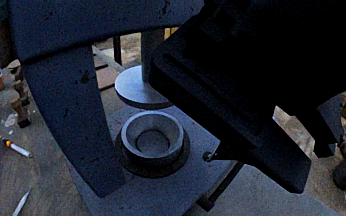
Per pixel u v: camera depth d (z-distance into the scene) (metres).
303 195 0.185
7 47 0.866
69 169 0.200
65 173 0.205
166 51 0.051
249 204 0.191
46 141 0.248
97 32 0.083
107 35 0.089
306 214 0.152
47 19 0.058
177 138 0.245
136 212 0.166
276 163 0.055
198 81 0.052
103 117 0.122
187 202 0.185
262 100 0.058
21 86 0.300
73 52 0.082
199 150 0.262
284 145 0.059
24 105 0.315
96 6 0.074
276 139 0.059
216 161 0.244
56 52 0.072
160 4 0.104
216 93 0.051
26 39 0.053
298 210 0.163
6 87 0.373
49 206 0.149
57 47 0.069
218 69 0.054
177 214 0.169
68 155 0.109
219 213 0.182
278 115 1.687
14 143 0.217
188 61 0.052
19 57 0.054
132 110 0.334
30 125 0.270
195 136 0.289
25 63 0.061
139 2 0.092
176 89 0.051
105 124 0.127
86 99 0.103
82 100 0.101
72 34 0.072
